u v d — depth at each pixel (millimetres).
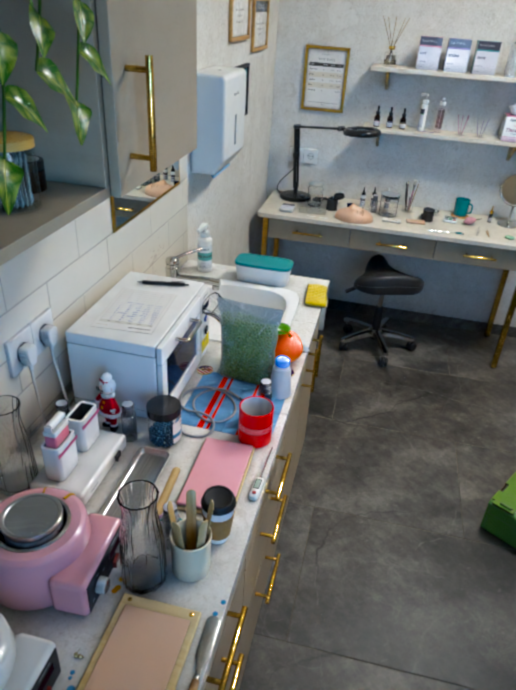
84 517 993
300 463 2580
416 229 3073
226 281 2085
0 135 756
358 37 3055
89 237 1454
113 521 1030
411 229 3068
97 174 893
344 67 3136
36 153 898
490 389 3172
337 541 2220
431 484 2515
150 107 872
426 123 3191
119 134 873
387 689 1753
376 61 3093
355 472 2551
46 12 789
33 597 934
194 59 1127
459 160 3248
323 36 3090
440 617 1970
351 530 2271
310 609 1967
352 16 3013
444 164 3276
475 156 3219
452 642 1895
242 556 1085
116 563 1016
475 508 2409
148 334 1326
